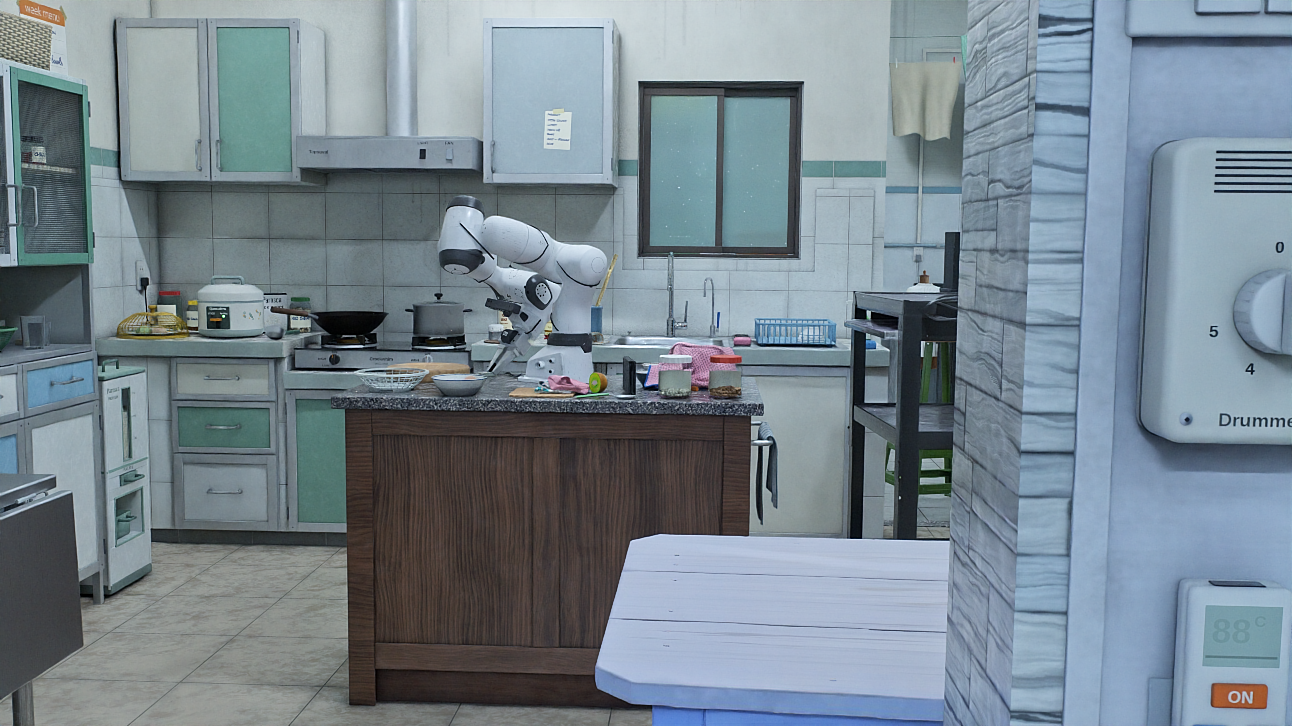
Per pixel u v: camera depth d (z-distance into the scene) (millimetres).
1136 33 574
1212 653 580
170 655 3557
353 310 5287
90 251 3907
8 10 4163
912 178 8935
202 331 4856
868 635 1439
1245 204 546
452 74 5177
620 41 5126
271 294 5138
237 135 4909
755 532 4712
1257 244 547
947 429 3627
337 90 5210
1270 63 582
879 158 5115
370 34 5179
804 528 4703
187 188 5274
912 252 8979
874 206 5133
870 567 1732
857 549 1829
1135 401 600
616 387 3336
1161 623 610
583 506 3111
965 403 734
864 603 1563
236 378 4739
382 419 3108
